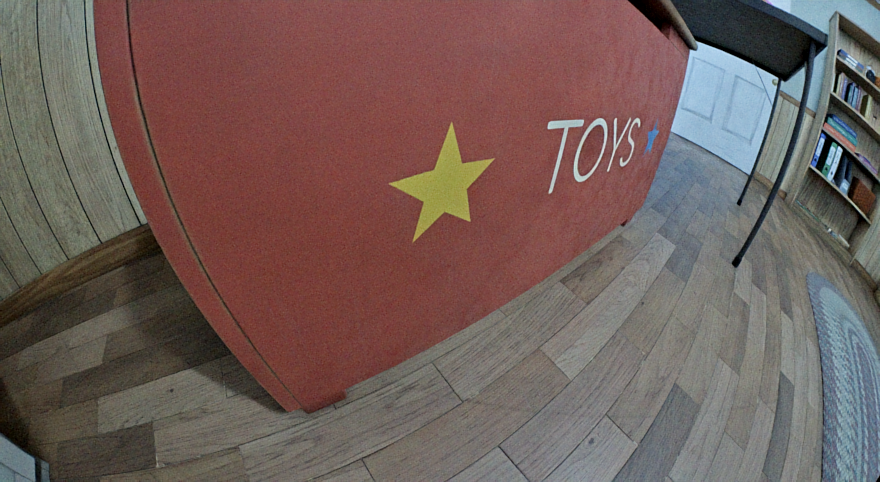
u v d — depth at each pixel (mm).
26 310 229
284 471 230
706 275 494
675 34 291
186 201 108
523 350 379
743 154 1431
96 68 234
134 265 452
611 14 191
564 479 230
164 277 439
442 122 169
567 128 245
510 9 144
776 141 1127
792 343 279
